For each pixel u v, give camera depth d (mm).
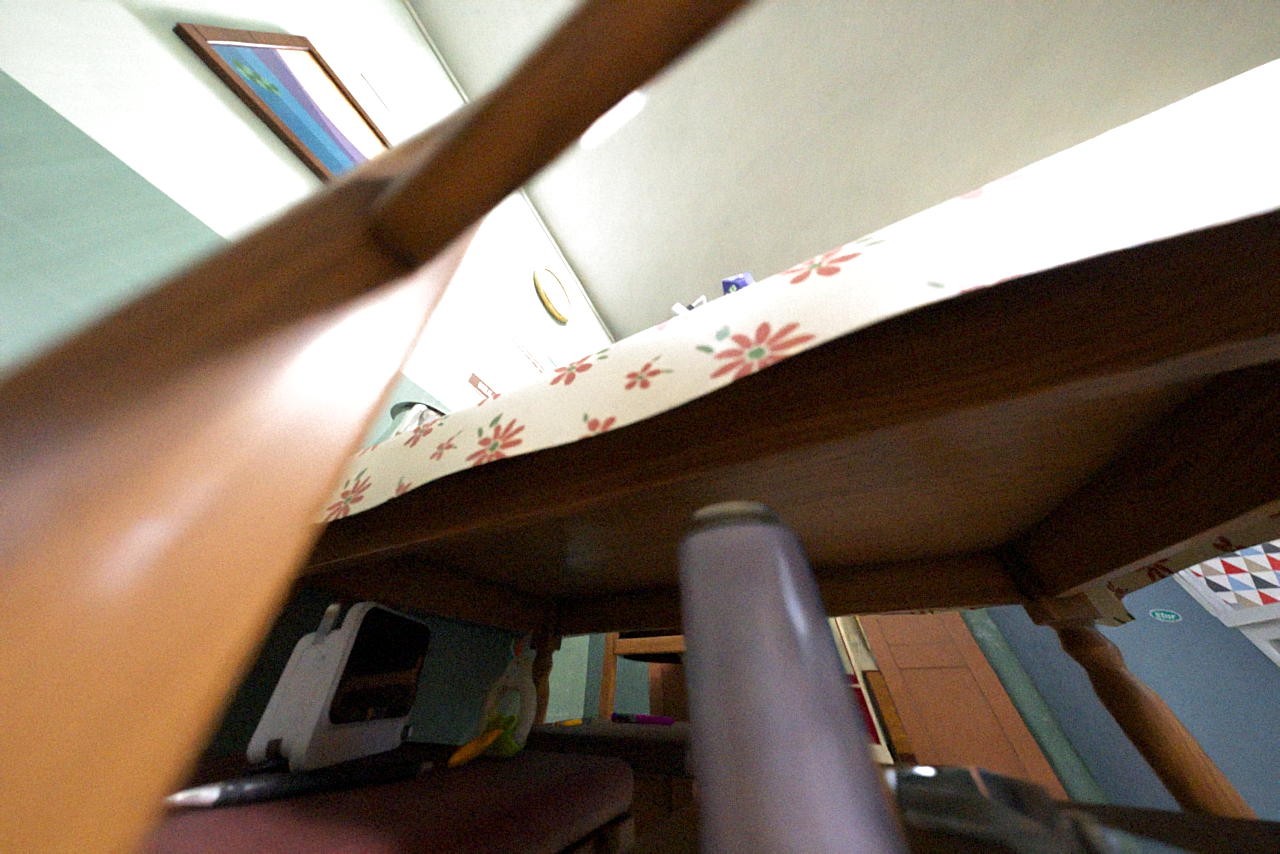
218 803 176
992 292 204
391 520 369
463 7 1274
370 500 287
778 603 125
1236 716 944
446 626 718
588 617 832
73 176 435
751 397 241
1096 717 1168
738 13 54
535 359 1357
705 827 104
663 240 1926
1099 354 158
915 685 1593
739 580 132
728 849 94
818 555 597
